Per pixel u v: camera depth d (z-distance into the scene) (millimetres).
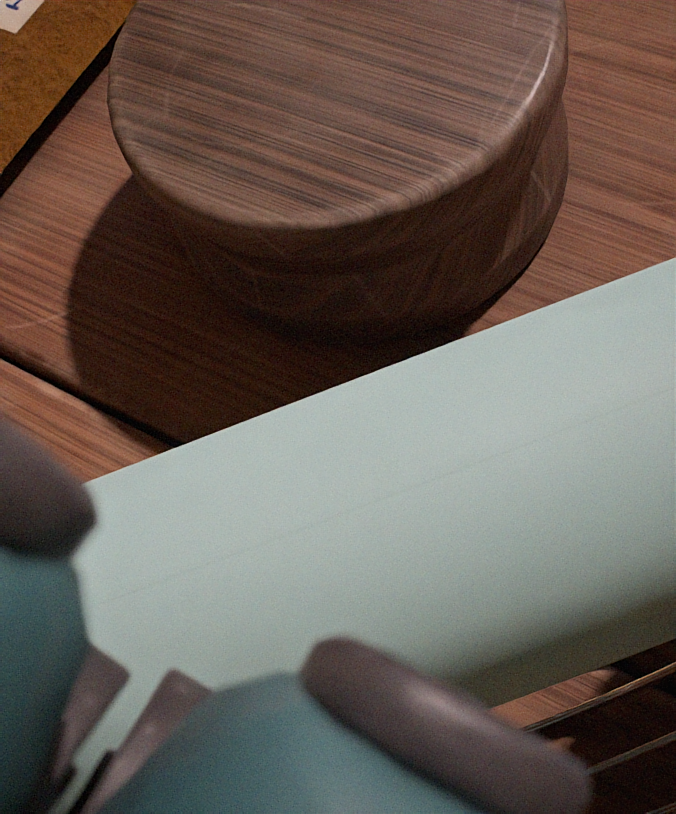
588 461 78
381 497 80
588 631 81
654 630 83
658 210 240
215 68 219
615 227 240
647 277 87
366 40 214
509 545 78
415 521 79
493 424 80
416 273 222
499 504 78
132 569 81
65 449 246
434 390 84
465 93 203
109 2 287
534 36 206
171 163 211
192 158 210
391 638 79
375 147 202
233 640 79
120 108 220
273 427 87
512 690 85
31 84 278
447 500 79
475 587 79
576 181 247
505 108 200
